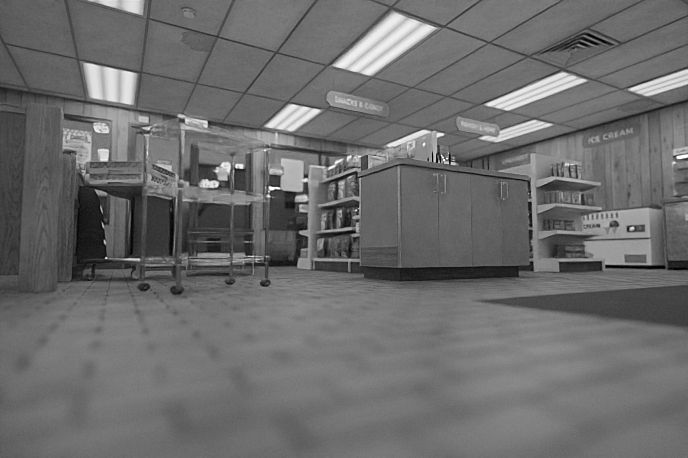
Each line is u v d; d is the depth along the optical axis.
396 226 2.846
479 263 3.145
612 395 0.547
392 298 1.742
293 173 7.183
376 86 5.127
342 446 0.398
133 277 3.048
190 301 1.650
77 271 4.480
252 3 3.455
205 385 0.585
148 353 0.778
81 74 4.819
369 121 6.461
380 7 3.513
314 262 5.152
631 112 6.150
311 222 5.196
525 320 1.162
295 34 3.933
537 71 4.749
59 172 2.197
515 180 3.404
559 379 0.614
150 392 0.557
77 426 0.451
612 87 5.229
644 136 6.108
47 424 0.458
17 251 2.096
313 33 3.915
